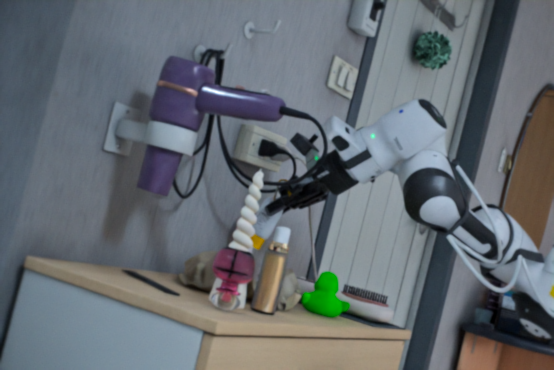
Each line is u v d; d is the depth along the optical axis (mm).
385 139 1469
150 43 1402
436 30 2426
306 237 1960
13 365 1229
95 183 1359
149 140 1300
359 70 2009
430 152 1509
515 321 2886
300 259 1957
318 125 1214
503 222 1621
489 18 2815
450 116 2766
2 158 1273
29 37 1284
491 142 2888
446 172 1468
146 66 1404
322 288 1478
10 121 1277
